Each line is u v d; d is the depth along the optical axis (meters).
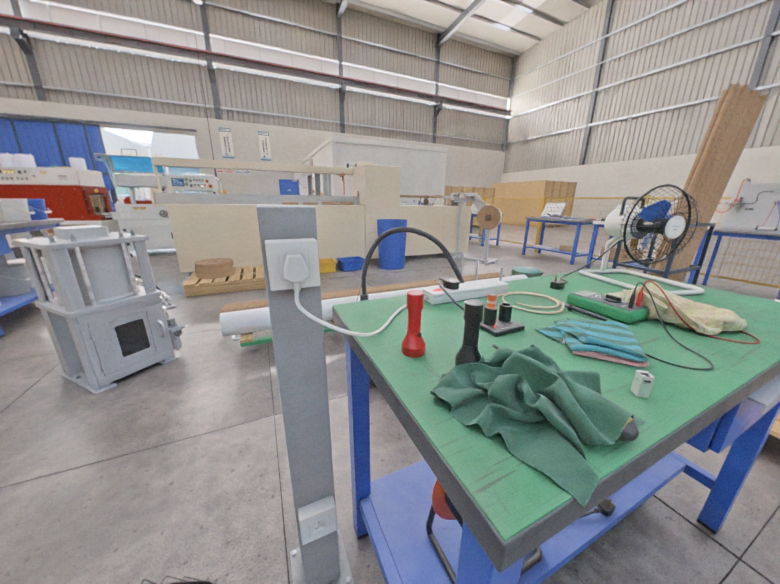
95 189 5.112
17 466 1.146
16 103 10.581
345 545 0.907
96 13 10.919
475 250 6.627
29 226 2.636
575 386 0.362
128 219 5.185
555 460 0.288
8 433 1.307
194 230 3.799
